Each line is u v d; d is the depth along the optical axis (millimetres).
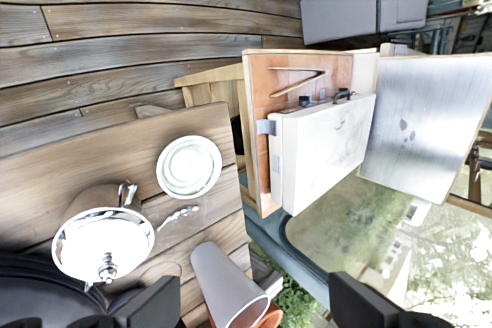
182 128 243
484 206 523
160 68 913
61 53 652
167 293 67
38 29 579
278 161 531
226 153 302
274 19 1219
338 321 64
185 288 348
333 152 588
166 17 843
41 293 140
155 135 225
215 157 270
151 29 825
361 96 635
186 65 985
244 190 776
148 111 448
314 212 3843
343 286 61
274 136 506
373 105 693
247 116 547
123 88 843
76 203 157
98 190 176
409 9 872
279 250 560
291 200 546
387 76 649
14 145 458
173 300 71
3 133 611
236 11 1042
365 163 854
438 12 3108
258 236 659
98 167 197
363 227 3035
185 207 287
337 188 4136
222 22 1017
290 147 470
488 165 905
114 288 253
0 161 140
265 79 477
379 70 664
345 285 60
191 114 245
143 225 173
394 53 662
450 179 579
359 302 50
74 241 132
